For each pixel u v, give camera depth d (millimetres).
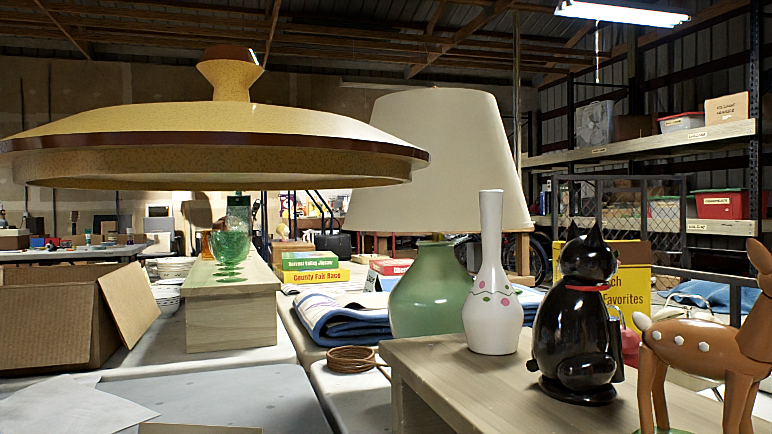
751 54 4288
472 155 692
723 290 2826
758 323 255
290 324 1289
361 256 2704
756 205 4278
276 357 1007
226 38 7465
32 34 6147
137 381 873
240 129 118
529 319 1210
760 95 4245
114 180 211
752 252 252
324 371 910
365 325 1088
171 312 1388
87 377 904
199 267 1365
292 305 1536
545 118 9126
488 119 725
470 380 447
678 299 3109
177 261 2130
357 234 4445
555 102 8898
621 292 848
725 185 5889
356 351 981
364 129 148
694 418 361
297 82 8049
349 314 1072
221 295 1052
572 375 379
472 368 480
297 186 248
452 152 687
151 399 789
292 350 1049
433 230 661
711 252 3406
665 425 322
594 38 7947
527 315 1213
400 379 536
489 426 353
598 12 4128
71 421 706
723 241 5930
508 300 515
